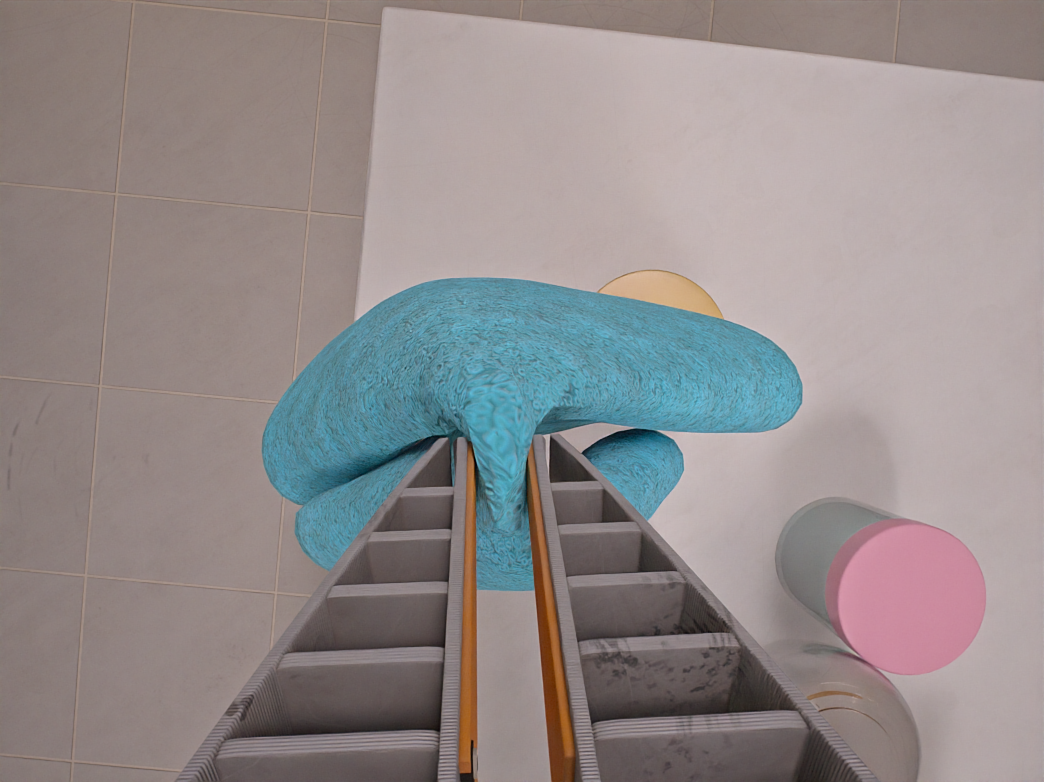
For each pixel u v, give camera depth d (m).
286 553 1.295
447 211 0.436
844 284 0.444
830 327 0.444
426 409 0.134
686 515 0.444
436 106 0.434
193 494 1.288
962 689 0.452
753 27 1.296
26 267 1.270
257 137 1.276
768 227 0.441
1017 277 0.447
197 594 1.293
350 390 0.177
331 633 0.087
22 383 1.275
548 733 0.086
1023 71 1.312
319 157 1.280
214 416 1.286
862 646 0.360
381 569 0.096
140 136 1.270
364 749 0.065
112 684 1.292
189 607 1.293
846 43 1.301
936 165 0.443
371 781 0.067
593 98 0.437
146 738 1.296
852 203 0.443
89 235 1.272
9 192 1.266
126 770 1.297
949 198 0.444
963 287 0.446
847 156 0.442
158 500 1.287
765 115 0.440
